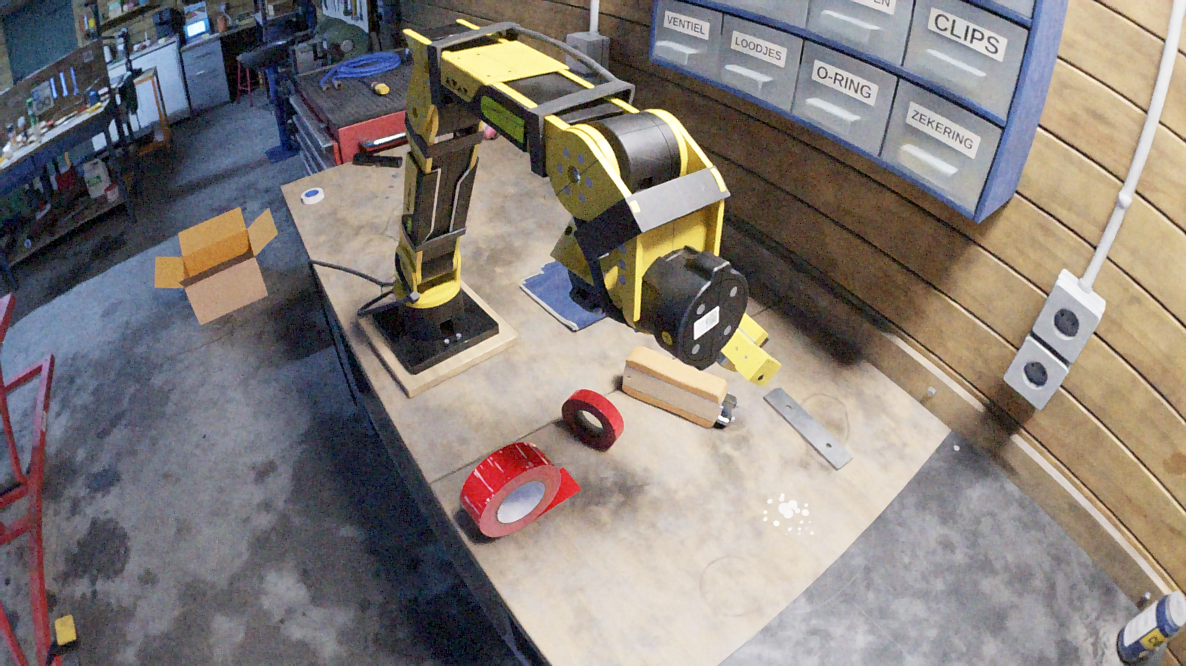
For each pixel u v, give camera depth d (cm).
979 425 67.8
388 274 93.9
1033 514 59.8
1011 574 53.5
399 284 75.8
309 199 111.5
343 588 135.5
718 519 62.3
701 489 65.4
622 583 56.2
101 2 311.0
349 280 92.4
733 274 31.7
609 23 103.7
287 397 184.7
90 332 202.4
